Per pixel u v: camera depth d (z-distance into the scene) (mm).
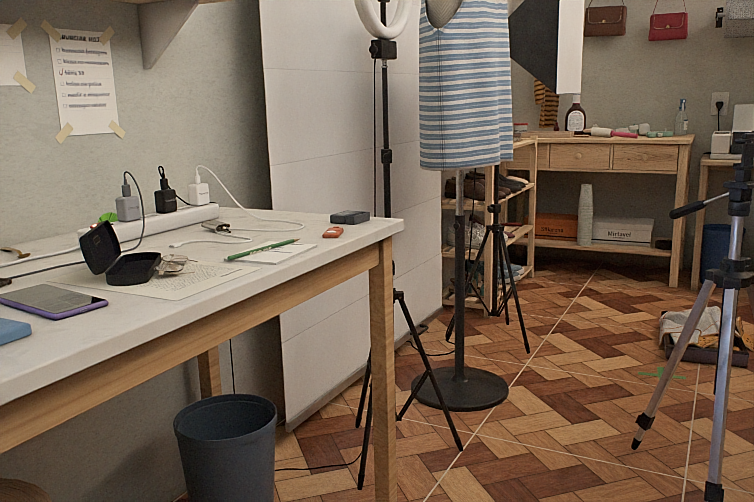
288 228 1372
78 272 1056
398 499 1724
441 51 1927
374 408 1515
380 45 1639
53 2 1327
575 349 2692
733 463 1850
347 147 2142
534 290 3503
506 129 2112
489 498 1719
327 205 2060
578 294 3415
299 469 1871
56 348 733
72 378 761
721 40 3530
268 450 1569
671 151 3362
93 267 959
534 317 3085
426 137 2035
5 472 1318
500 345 2755
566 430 2052
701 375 2419
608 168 3517
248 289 983
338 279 1279
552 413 2163
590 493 1729
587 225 3665
